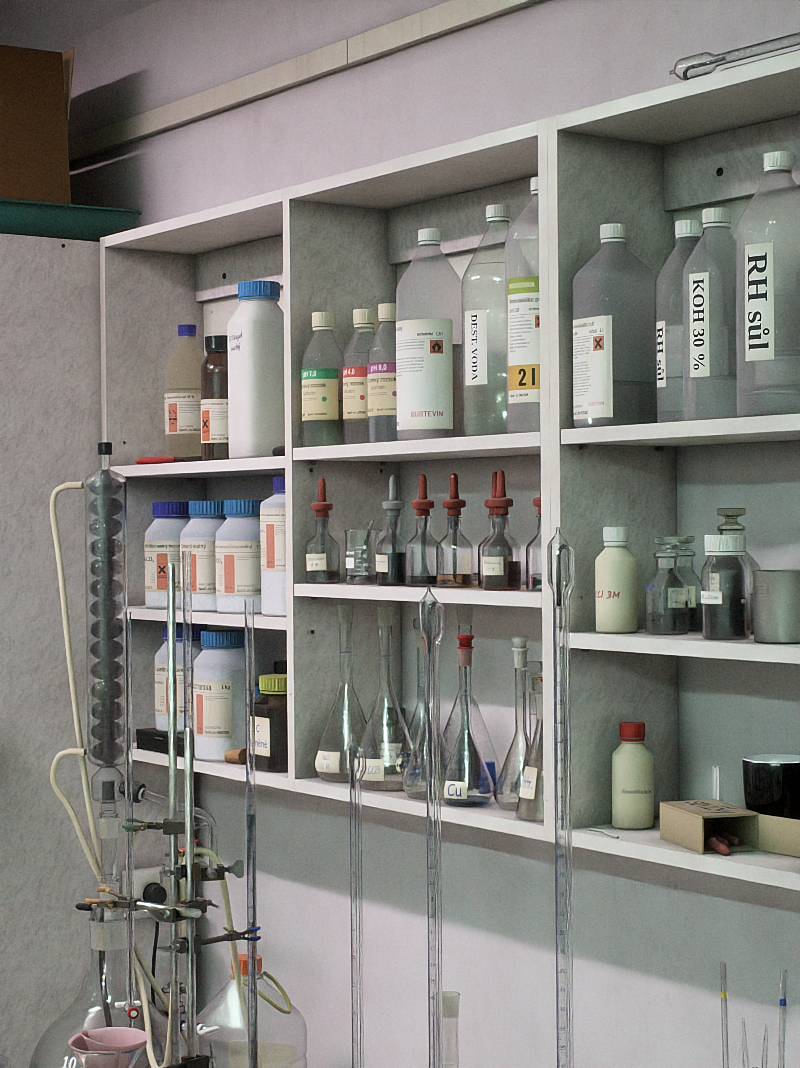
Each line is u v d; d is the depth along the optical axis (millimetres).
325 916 3186
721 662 2450
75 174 3892
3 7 3973
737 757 2429
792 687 2353
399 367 2682
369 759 2752
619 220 2452
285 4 3256
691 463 2489
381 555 2745
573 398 2390
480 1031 2856
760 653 2126
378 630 2980
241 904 3401
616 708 2448
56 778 3329
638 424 2280
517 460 2773
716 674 2457
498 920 2819
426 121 2940
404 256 2957
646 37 2548
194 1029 2612
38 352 3311
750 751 2411
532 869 2755
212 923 3483
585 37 2646
